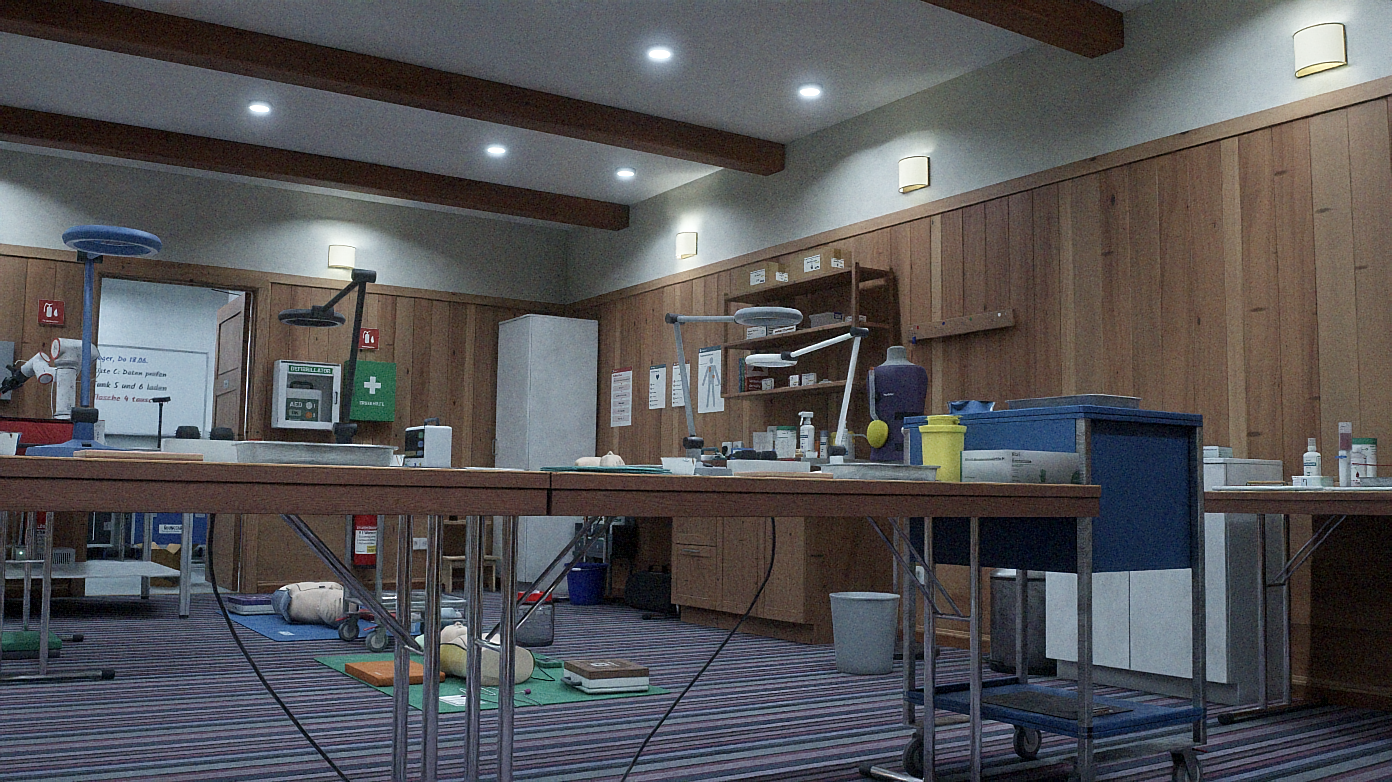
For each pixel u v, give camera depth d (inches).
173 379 469.08
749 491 78.45
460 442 344.12
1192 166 183.23
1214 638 158.13
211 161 273.30
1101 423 104.03
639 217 330.65
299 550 316.64
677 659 199.53
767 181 279.89
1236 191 176.51
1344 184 162.20
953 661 200.75
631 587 286.92
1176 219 185.23
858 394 247.76
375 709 148.21
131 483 57.94
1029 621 186.27
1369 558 156.27
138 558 436.74
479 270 350.92
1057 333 204.24
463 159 290.95
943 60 220.08
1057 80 207.24
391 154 287.07
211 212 309.65
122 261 296.46
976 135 223.26
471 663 85.15
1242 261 175.08
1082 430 101.32
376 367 325.99
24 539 280.29
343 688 163.42
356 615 215.08
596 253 351.16
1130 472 105.86
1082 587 100.28
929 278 231.87
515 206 315.85
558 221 329.26
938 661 200.62
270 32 209.99
